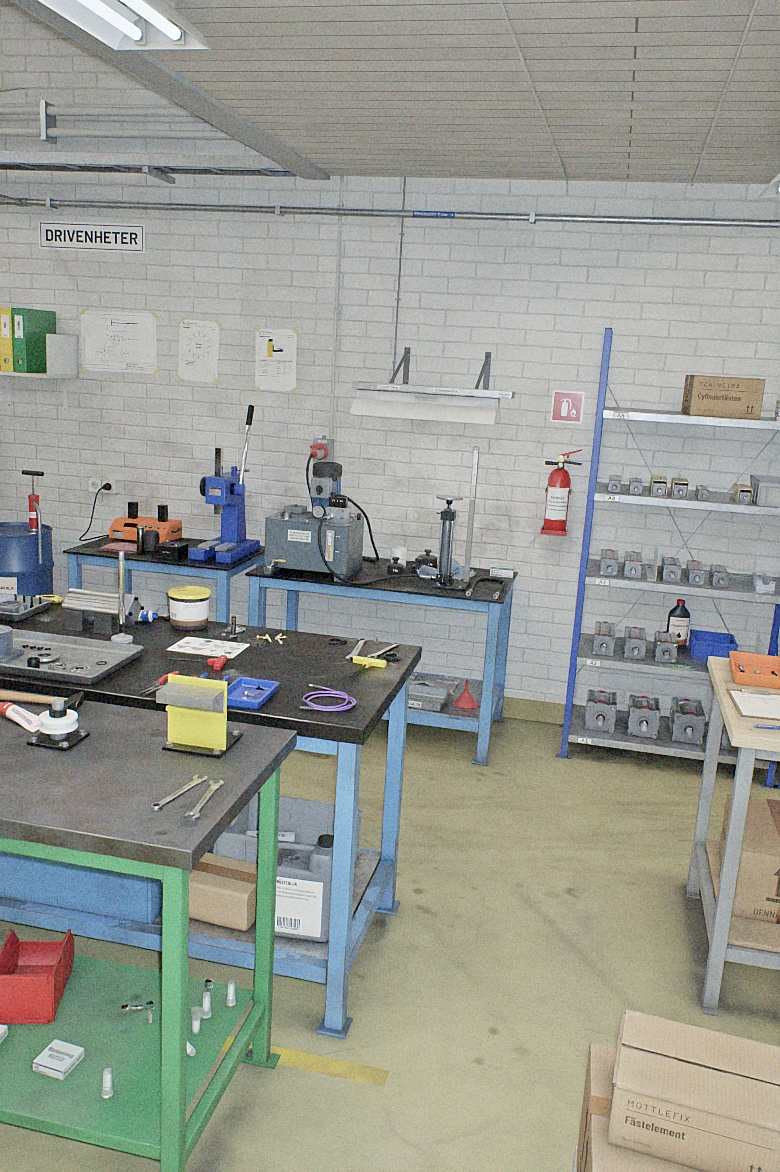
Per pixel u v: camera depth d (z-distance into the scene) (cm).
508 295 463.4
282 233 481.1
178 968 186.5
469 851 366.5
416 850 364.8
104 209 498.9
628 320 453.8
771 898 289.7
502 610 486.6
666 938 318.1
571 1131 235.9
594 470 427.5
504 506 485.0
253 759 218.3
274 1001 276.1
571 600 487.4
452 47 265.6
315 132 378.7
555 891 342.3
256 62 290.5
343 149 407.3
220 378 504.0
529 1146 230.7
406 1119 236.5
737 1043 187.6
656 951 310.7
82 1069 219.1
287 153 412.4
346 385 490.0
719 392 412.1
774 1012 284.5
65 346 505.9
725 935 278.1
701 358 450.2
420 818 390.3
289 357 493.4
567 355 463.1
